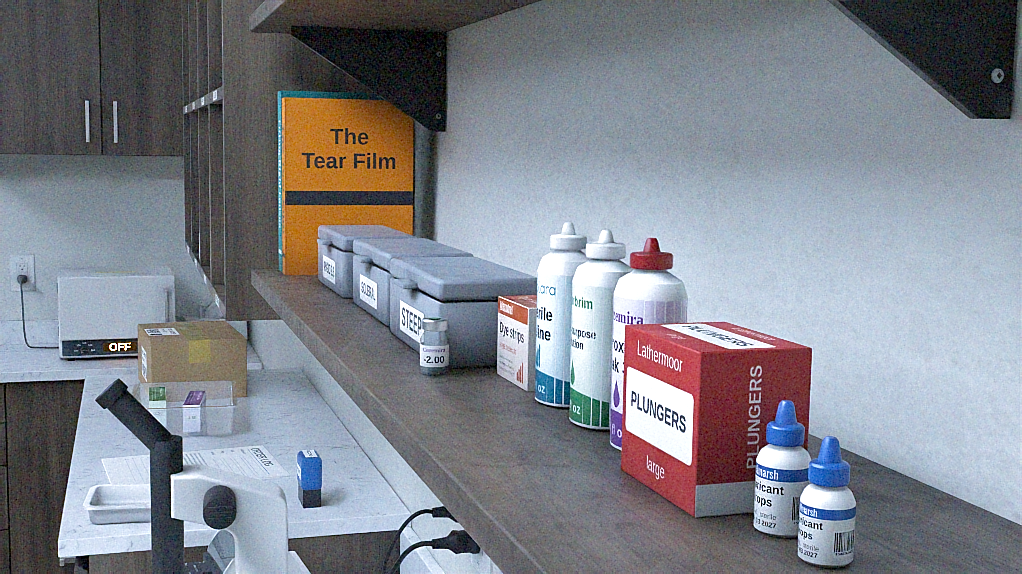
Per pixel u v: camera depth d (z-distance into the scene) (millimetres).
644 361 627
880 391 687
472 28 1475
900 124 665
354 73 1555
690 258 916
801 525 516
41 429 3697
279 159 1627
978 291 606
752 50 819
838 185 723
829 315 735
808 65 753
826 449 511
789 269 779
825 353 740
